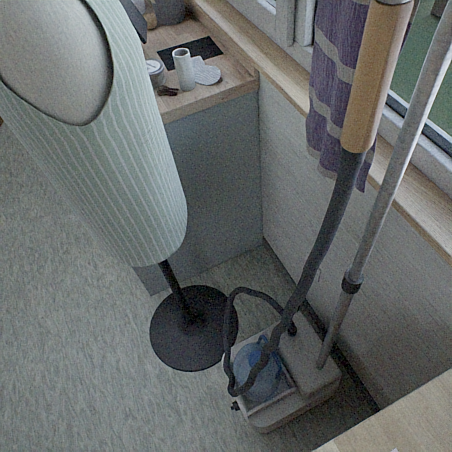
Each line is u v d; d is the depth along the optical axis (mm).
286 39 904
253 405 1251
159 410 1409
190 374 1476
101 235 752
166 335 1548
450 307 707
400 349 967
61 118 496
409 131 405
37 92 460
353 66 431
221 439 1338
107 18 470
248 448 1315
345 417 1345
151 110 615
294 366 1240
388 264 847
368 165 519
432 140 681
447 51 329
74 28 428
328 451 525
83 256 1837
